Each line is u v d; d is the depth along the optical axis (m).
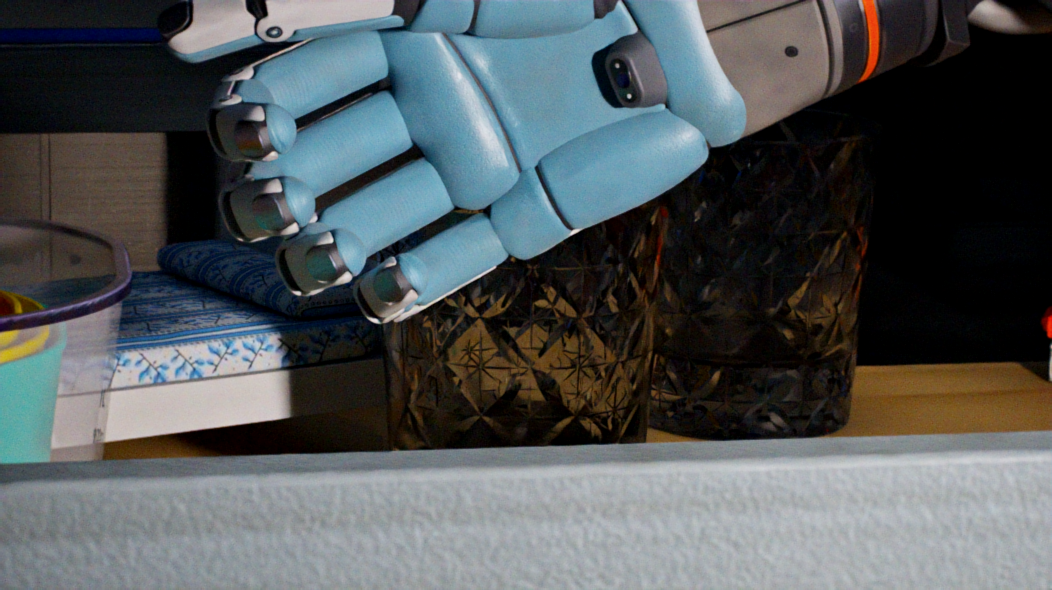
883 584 0.511
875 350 5.165
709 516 0.503
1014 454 0.512
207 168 3.112
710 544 0.504
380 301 0.779
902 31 0.808
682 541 0.503
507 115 0.817
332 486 0.490
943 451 0.511
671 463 0.501
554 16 0.795
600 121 0.815
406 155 3.182
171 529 0.486
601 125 0.815
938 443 0.516
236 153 0.764
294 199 0.752
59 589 0.485
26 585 0.484
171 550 0.487
